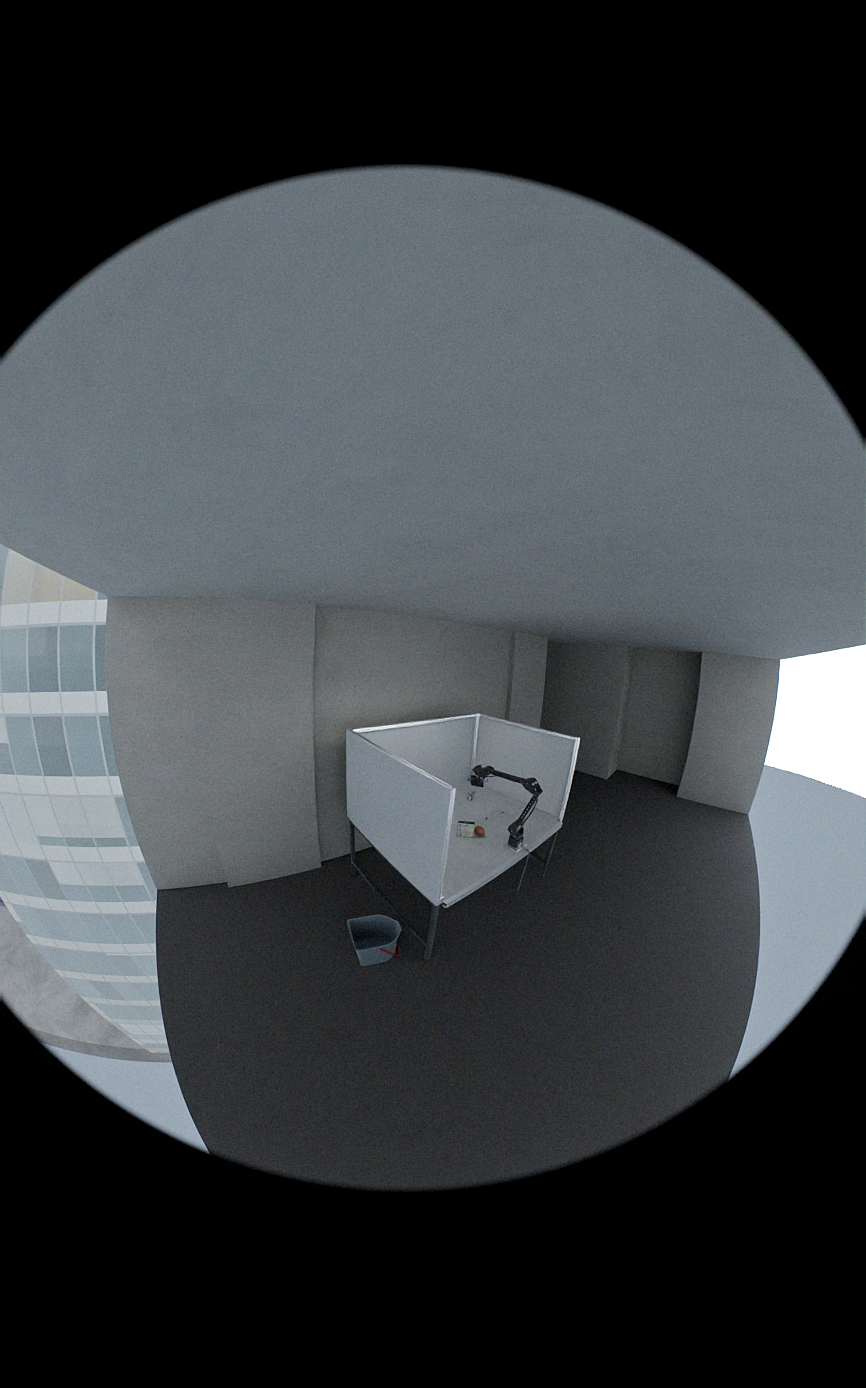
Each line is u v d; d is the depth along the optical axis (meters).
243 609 1.934
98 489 0.326
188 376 0.173
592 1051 0.519
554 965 1.312
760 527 0.283
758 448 0.127
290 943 1.528
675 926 1.251
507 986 1.210
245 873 2.050
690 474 0.274
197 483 0.439
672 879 1.822
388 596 1.874
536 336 0.149
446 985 1.272
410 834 1.591
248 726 2.042
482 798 2.763
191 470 0.388
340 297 0.117
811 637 0.716
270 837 2.187
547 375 0.204
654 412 0.193
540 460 0.388
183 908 1.537
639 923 1.457
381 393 0.273
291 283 0.088
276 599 2.026
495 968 1.384
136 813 1.566
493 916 1.919
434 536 0.814
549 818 2.313
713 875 1.603
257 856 2.119
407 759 2.669
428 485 0.526
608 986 0.979
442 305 0.130
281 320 0.134
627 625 2.087
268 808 2.170
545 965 1.331
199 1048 0.456
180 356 0.136
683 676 3.921
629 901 1.752
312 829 2.420
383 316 0.147
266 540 0.833
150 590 1.386
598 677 4.784
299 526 0.741
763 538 0.308
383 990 1.227
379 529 0.777
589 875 2.254
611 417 0.238
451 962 1.475
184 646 1.770
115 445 0.235
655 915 1.471
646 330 0.082
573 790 4.265
